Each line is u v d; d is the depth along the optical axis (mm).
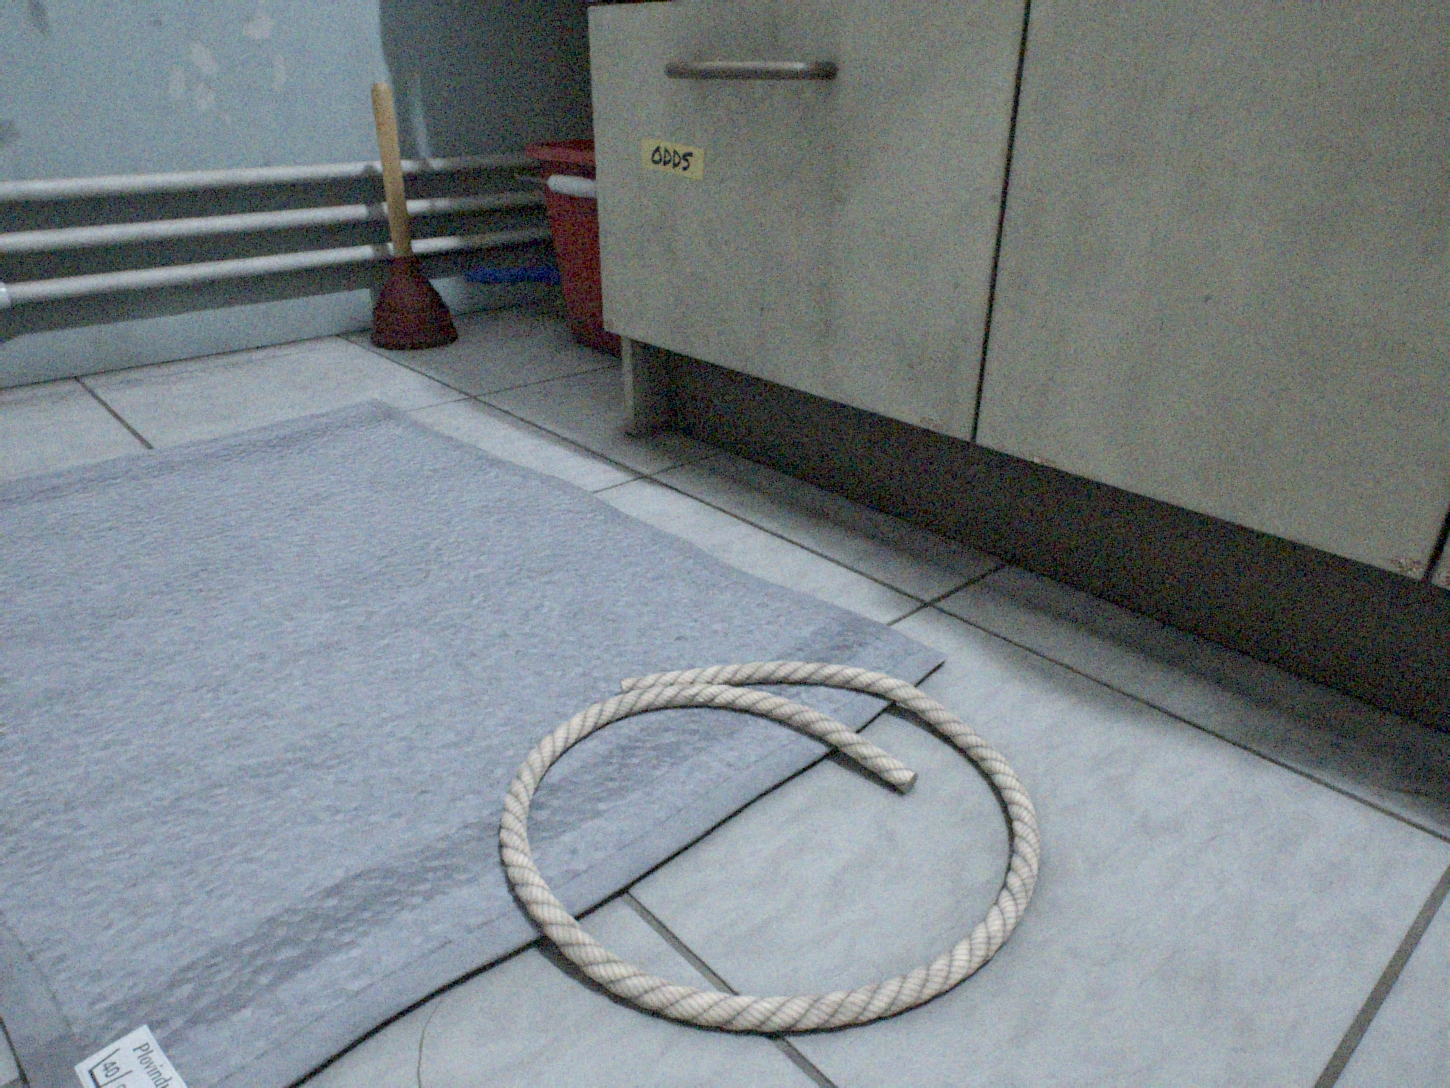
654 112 744
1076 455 564
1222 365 488
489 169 1327
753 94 665
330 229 1239
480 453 866
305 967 370
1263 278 462
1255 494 495
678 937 395
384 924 389
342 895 402
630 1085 337
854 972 379
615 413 995
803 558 702
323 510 755
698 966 384
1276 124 440
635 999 361
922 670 555
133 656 566
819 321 682
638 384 911
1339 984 375
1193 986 374
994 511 691
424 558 682
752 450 868
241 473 824
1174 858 435
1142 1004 367
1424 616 508
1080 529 644
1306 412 466
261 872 414
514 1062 344
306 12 1140
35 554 684
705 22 678
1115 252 512
